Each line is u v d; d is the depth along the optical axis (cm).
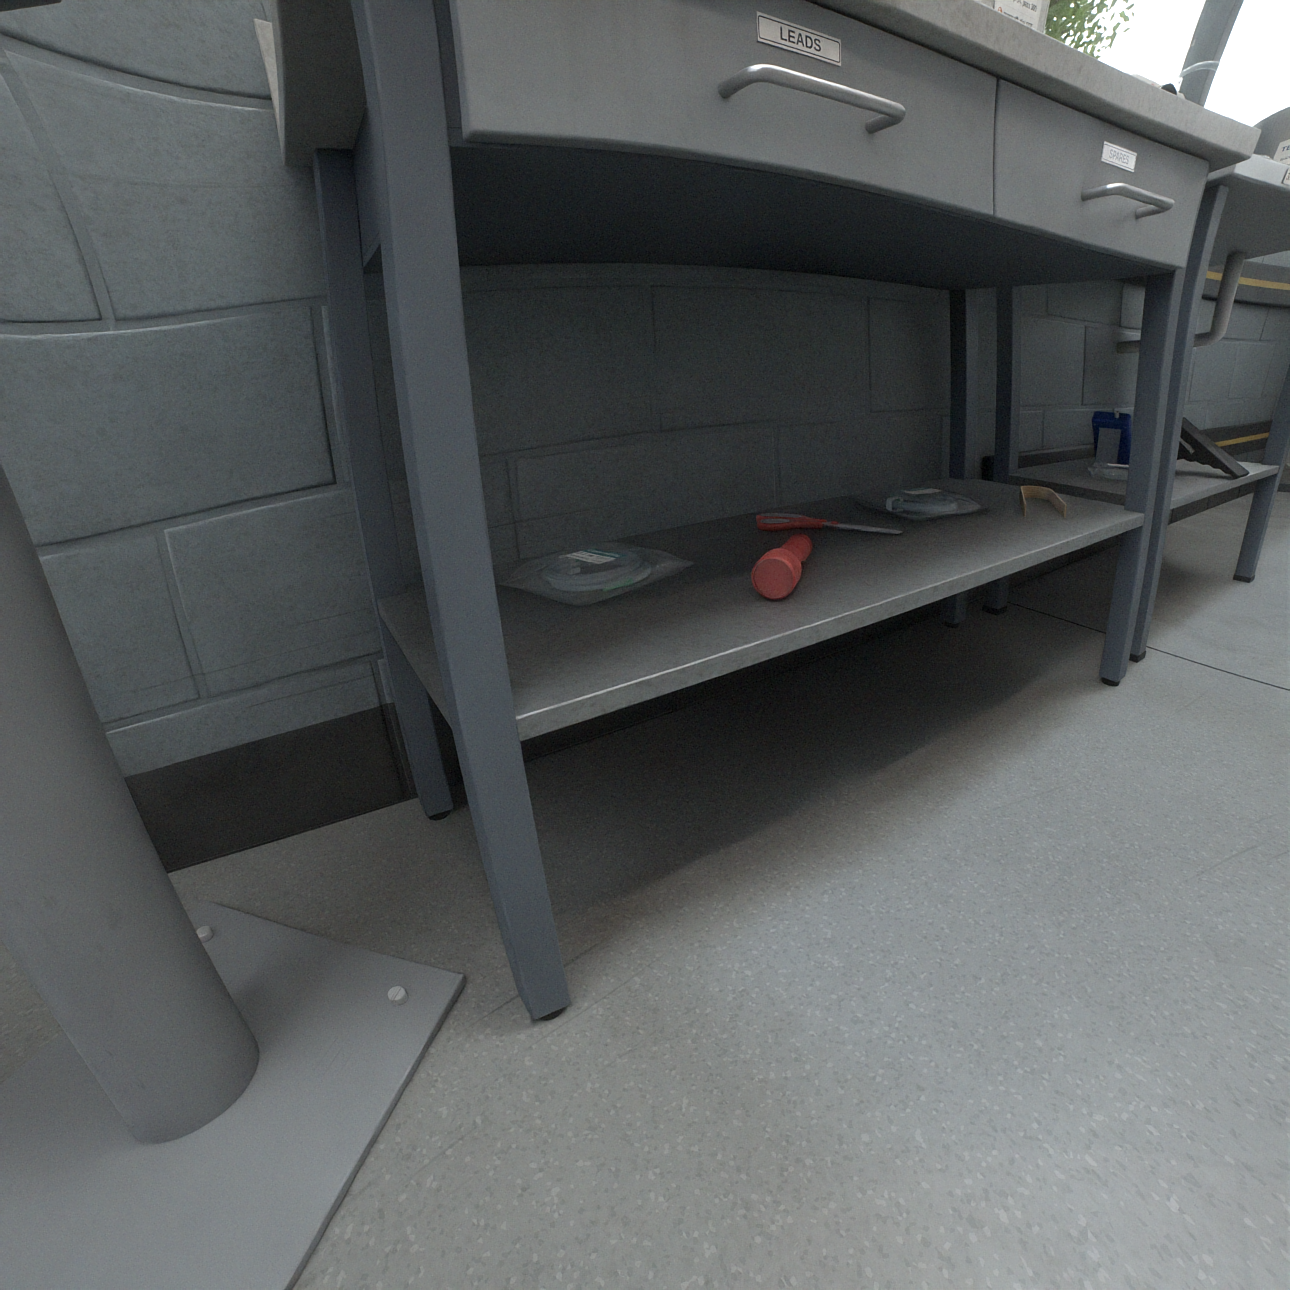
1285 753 82.8
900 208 54.3
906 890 69.8
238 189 60.9
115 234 56.7
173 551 68.4
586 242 67.5
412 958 65.1
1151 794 78.4
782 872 75.1
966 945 61.0
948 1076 47.9
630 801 90.7
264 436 70.5
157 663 70.5
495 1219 40.3
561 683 51.9
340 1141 44.5
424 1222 40.2
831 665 125.9
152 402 62.8
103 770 38.8
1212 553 178.7
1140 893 63.0
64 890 36.3
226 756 77.7
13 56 51.4
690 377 97.0
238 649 75.4
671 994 59.9
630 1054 53.7
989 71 51.3
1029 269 84.6
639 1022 57.0
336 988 59.4
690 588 71.4
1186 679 106.5
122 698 69.1
